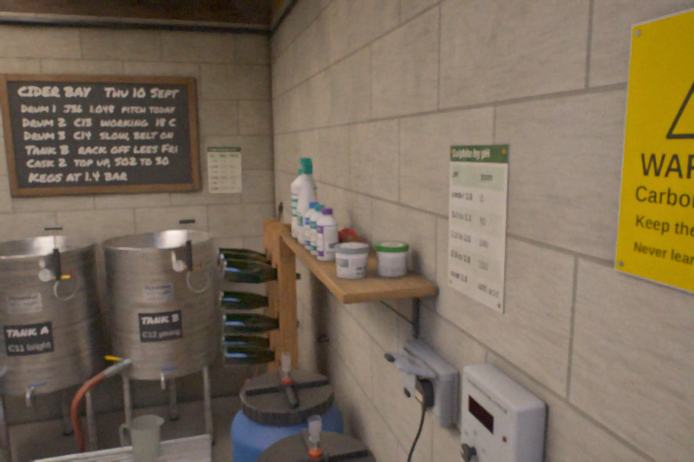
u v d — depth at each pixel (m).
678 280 0.573
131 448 2.653
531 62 0.809
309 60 2.303
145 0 3.134
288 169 2.973
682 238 0.565
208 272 2.914
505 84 0.879
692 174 0.550
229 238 3.492
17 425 3.275
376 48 1.474
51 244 3.029
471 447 0.925
